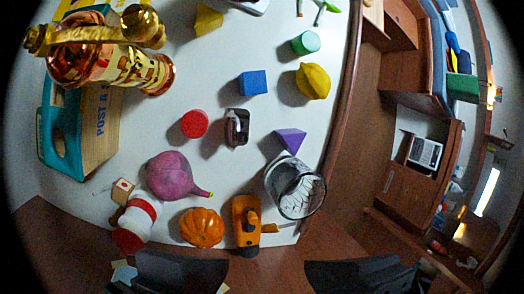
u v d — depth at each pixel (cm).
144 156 22.9
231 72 24.1
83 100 9.3
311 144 31.8
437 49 64.8
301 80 24.1
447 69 66.5
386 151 155.2
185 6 18.5
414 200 118.3
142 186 22.3
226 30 21.9
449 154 88.8
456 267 49.2
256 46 24.0
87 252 14.1
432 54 70.3
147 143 22.6
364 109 128.9
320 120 31.1
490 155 56.6
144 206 19.5
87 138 11.7
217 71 23.4
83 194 19.2
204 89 23.5
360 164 144.4
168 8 17.6
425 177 111.6
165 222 26.9
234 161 28.0
